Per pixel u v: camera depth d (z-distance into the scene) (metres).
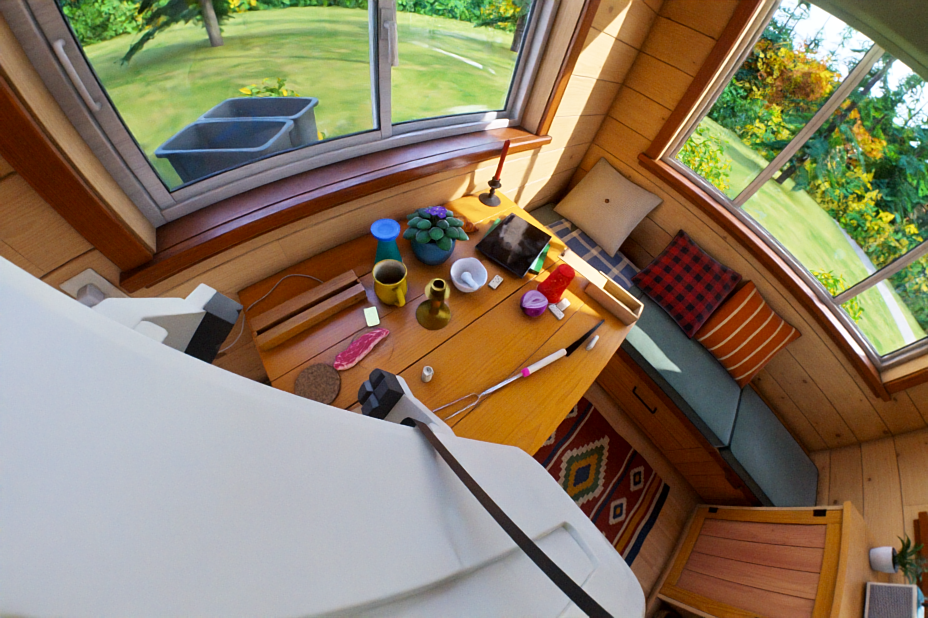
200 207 0.447
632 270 1.285
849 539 0.324
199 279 0.476
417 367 0.551
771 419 0.902
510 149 0.829
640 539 0.934
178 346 0.052
